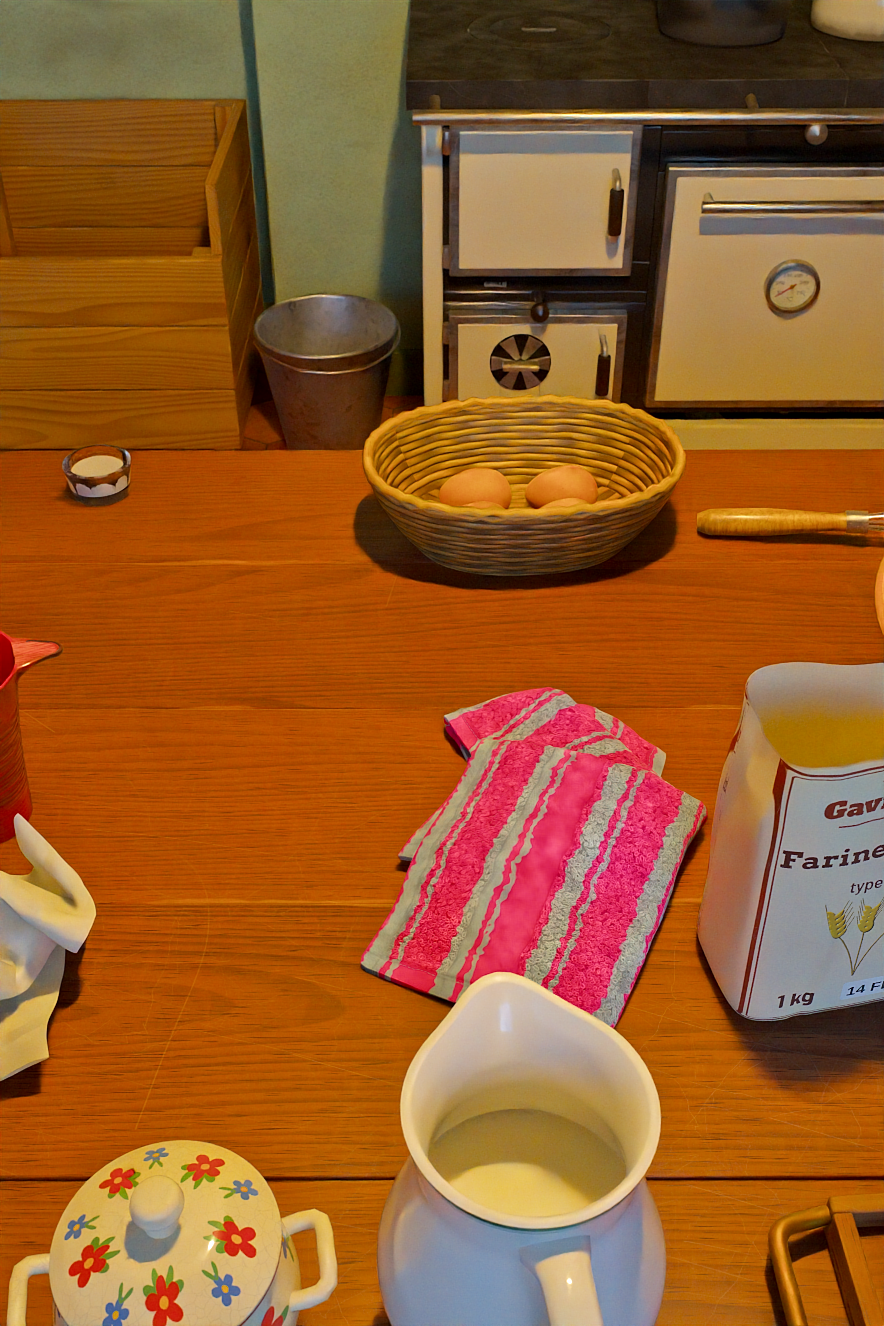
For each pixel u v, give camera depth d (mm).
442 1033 530
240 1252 534
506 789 821
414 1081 514
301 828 843
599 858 782
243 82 2702
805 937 686
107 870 817
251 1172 567
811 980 711
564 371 2170
